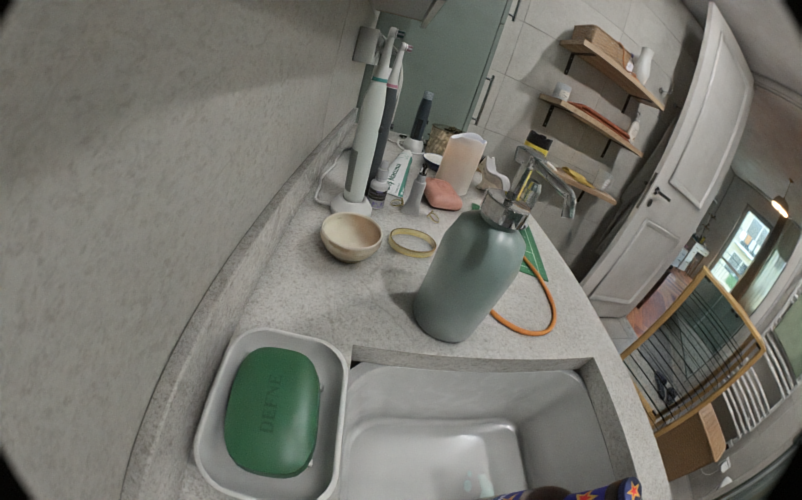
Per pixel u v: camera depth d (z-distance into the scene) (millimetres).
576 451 217
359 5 377
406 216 411
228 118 141
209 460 96
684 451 556
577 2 817
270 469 97
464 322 218
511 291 329
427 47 722
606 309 1651
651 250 1301
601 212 1556
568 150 1314
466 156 486
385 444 275
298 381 142
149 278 94
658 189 1033
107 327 64
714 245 3072
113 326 67
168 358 111
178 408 98
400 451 271
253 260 213
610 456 172
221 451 108
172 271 115
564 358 252
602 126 1011
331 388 170
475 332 259
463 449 286
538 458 263
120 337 71
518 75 1096
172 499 65
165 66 71
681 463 526
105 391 55
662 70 923
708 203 1104
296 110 271
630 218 1179
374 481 232
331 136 485
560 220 1599
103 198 59
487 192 188
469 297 200
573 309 330
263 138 207
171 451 82
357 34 461
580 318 317
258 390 129
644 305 2065
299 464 105
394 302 266
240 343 165
